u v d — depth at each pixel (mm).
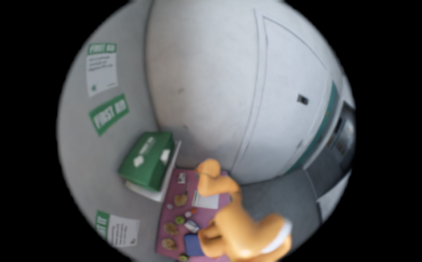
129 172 206
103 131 159
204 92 448
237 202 175
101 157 138
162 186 265
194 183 700
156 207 400
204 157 776
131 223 130
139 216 212
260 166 898
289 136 608
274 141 646
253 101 457
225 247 94
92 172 78
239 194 210
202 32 242
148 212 299
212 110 510
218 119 544
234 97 455
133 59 226
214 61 345
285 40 164
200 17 173
